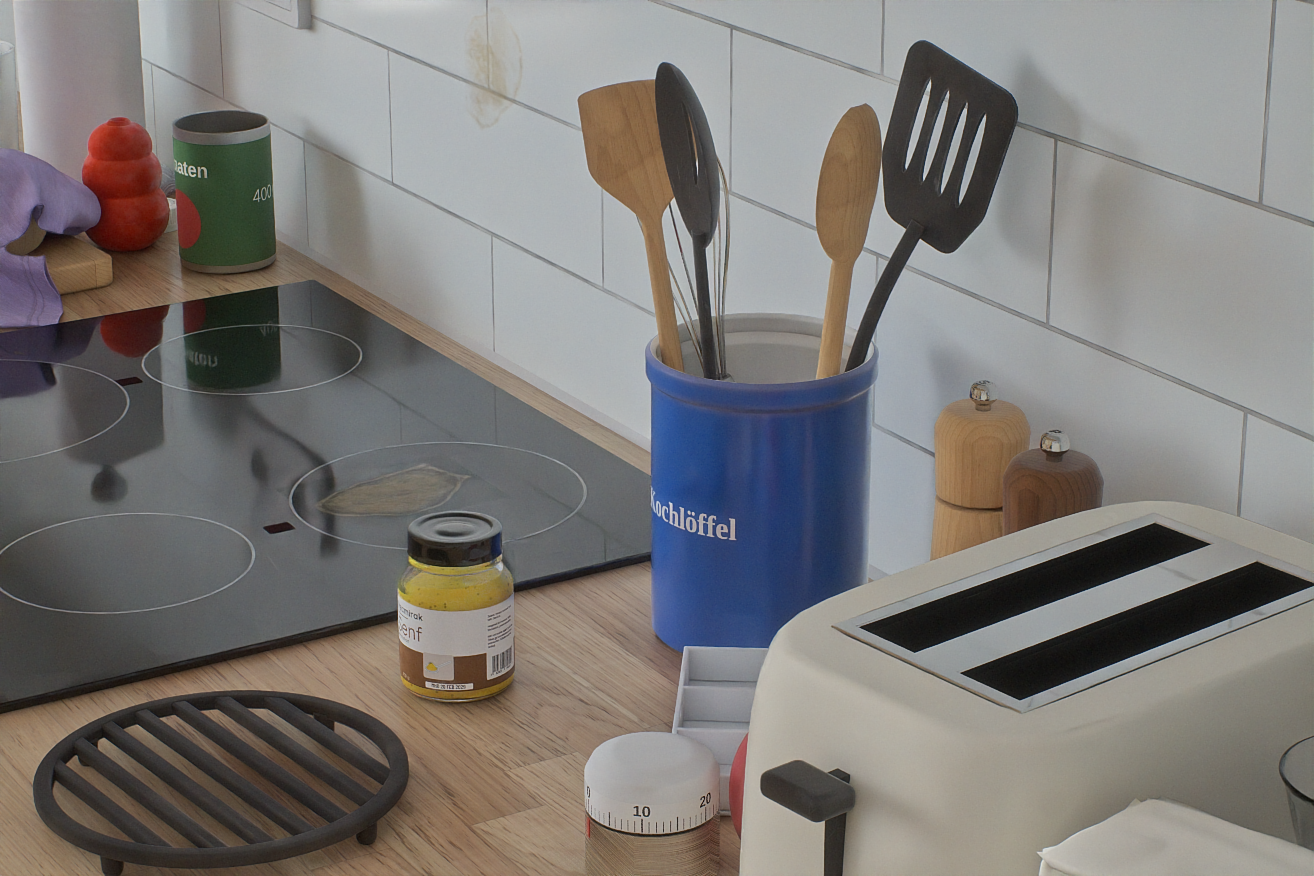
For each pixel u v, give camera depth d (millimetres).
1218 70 1398
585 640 1640
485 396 1998
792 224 1733
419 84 2113
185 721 1516
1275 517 1420
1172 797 1131
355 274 2262
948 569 1241
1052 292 1536
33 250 2261
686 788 1352
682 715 1524
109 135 2298
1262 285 1399
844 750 1135
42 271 2166
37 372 2045
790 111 1713
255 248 2276
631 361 1925
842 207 1514
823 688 1146
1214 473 1453
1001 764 1093
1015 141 1539
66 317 2179
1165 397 1474
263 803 1421
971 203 1536
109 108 2435
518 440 1919
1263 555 1253
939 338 1629
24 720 1547
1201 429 1455
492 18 2002
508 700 1568
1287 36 1354
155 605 1671
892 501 1697
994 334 1585
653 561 1632
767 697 1171
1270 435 1413
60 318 2176
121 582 1702
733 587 1589
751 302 1787
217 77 2423
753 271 1779
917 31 1595
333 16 2214
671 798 1349
